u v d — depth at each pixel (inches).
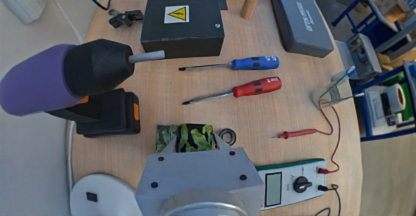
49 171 7.09
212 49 12.05
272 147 11.82
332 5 75.24
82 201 7.91
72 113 6.00
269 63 12.58
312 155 11.99
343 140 12.76
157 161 5.84
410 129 22.94
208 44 11.34
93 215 7.67
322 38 13.35
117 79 4.16
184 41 10.62
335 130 12.93
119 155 10.27
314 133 12.56
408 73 23.18
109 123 8.41
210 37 10.55
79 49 3.49
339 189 11.33
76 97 3.95
